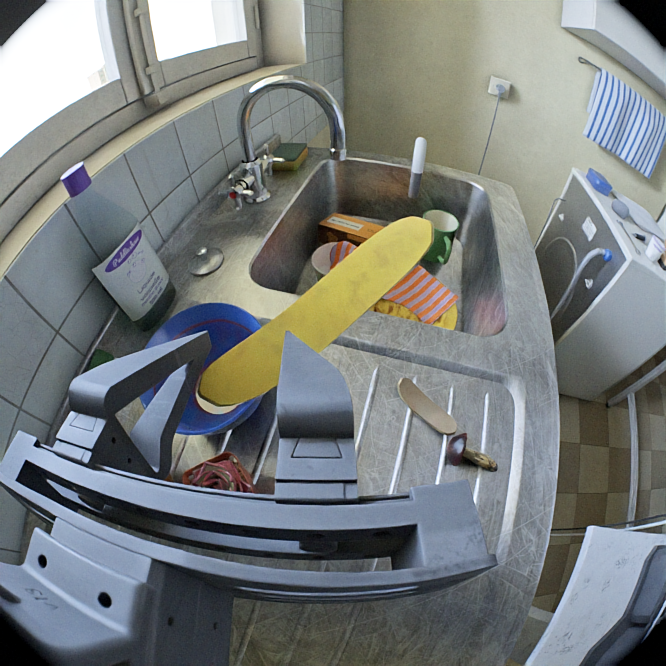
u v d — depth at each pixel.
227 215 0.487
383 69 0.870
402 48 0.763
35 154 0.197
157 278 0.333
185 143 0.369
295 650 0.162
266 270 0.468
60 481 0.055
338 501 0.059
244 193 0.433
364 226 0.621
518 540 0.208
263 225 0.464
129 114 0.337
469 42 0.643
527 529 0.213
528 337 0.338
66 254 0.237
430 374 0.323
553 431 0.267
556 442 0.259
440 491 0.060
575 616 0.119
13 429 0.177
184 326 0.297
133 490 0.055
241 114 0.361
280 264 0.514
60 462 0.055
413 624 0.176
